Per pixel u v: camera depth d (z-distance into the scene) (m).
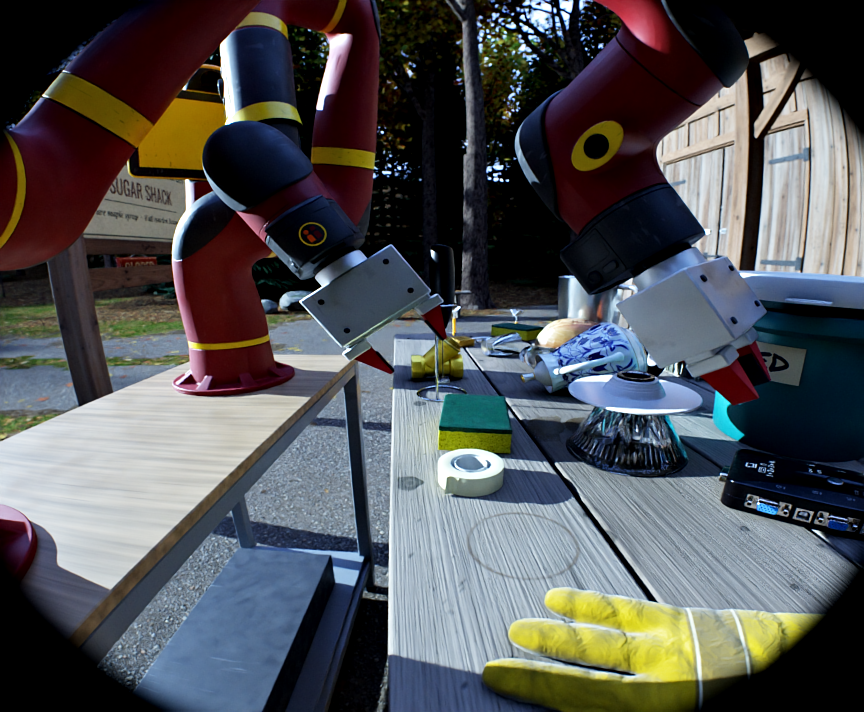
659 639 0.180
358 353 0.423
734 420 0.425
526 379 0.589
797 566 0.233
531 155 0.333
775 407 0.381
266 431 0.536
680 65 0.239
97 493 0.378
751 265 1.738
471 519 0.309
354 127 0.653
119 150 0.354
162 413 0.598
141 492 0.384
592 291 0.353
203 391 0.676
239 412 0.604
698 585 0.230
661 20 0.221
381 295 0.405
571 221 0.343
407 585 0.243
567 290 0.899
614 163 0.299
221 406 0.629
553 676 0.166
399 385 0.643
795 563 0.236
